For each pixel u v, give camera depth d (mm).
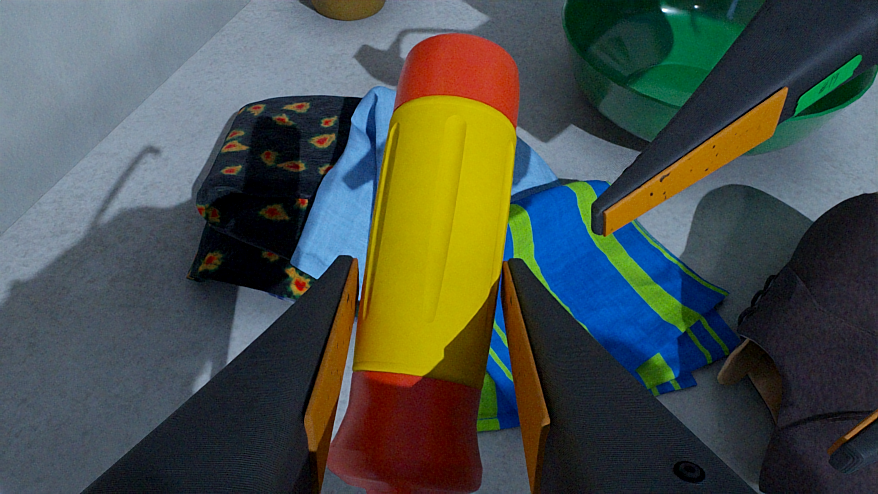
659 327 397
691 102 162
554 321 115
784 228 464
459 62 141
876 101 564
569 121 541
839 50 162
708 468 79
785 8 170
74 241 449
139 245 447
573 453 83
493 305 134
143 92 610
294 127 431
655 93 558
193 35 658
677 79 572
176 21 628
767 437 360
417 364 121
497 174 138
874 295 332
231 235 389
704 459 81
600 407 91
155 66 617
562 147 519
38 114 505
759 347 382
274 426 86
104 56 554
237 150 409
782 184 494
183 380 379
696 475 77
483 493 338
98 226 458
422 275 126
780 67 160
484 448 354
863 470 289
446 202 131
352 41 618
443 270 127
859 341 321
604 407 91
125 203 473
